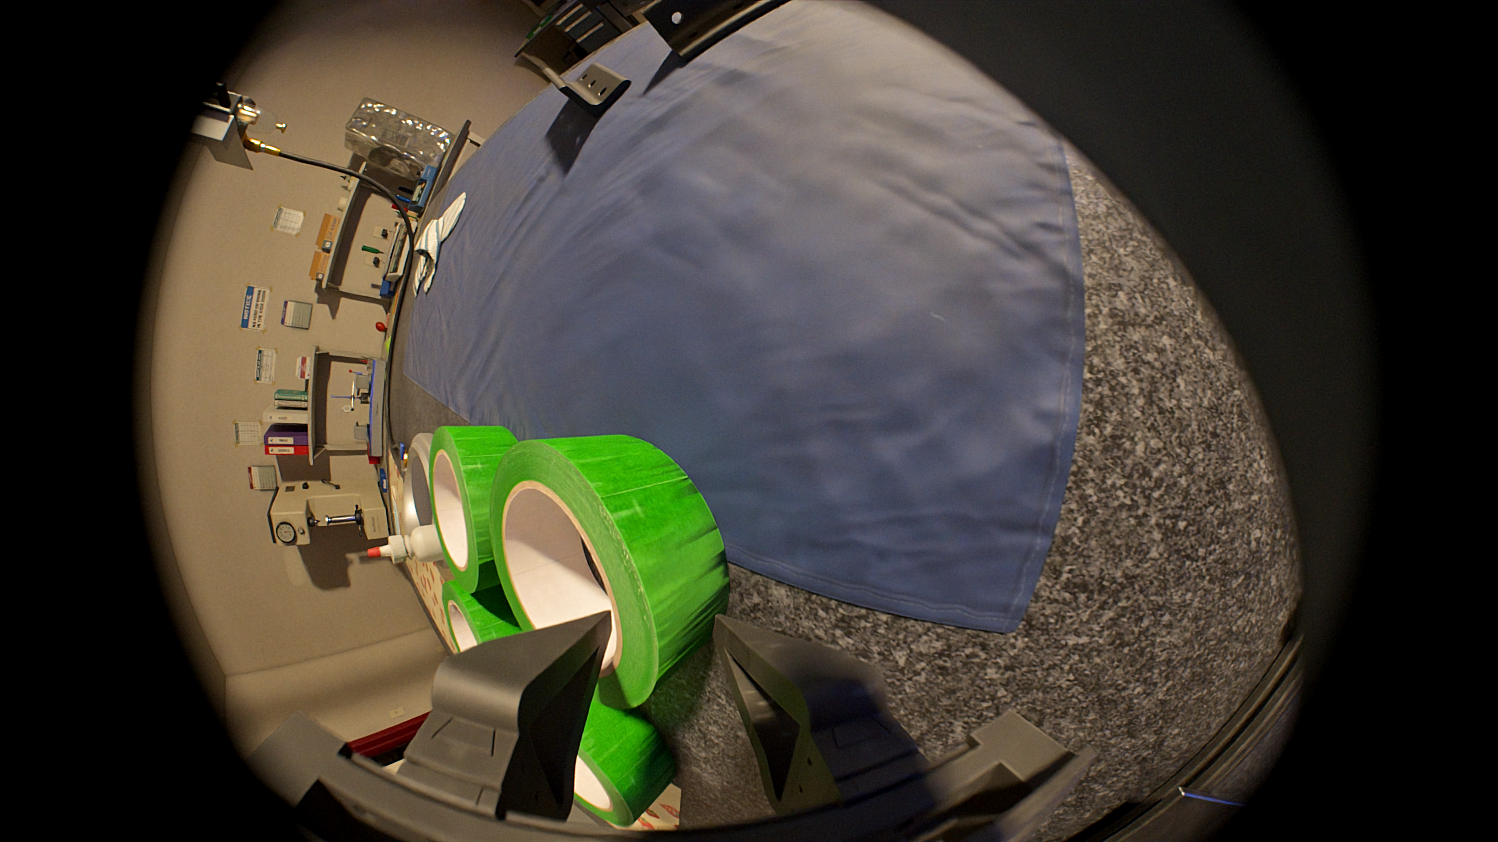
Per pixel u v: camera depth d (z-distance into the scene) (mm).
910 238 101
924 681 90
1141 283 67
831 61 114
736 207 129
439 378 282
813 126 117
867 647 100
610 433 150
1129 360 70
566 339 169
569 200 183
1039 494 81
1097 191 72
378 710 670
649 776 112
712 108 140
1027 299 85
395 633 1270
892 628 97
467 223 292
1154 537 61
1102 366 75
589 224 170
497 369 207
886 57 103
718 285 130
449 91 1141
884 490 102
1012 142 84
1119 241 70
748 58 134
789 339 117
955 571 90
